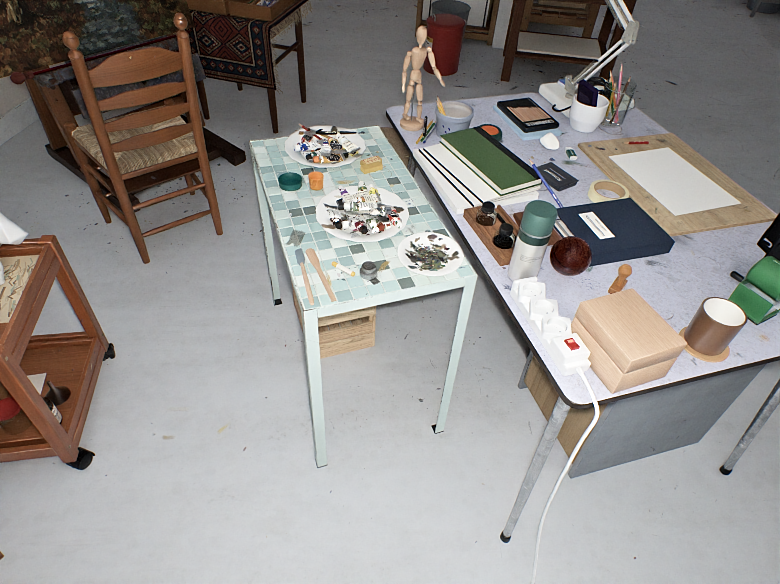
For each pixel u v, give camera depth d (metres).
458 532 1.552
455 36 3.598
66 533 1.503
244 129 3.110
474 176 1.459
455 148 1.515
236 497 1.592
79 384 1.665
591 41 3.829
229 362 1.936
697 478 1.710
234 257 2.333
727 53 4.286
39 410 1.396
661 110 3.537
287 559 1.479
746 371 1.501
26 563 1.447
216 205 2.324
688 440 1.757
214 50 2.809
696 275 1.265
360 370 1.939
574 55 3.635
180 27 1.754
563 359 1.021
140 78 1.772
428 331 2.086
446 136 1.561
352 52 3.978
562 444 1.700
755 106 3.634
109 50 2.457
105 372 1.881
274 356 1.964
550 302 1.117
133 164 2.003
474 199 1.395
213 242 2.396
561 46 3.739
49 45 2.307
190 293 2.168
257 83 2.867
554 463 1.719
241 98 3.378
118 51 2.474
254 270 2.281
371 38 4.188
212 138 2.894
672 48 4.318
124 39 2.508
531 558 1.512
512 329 2.115
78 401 1.630
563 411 1.170
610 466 1.713
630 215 1.355
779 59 4.236
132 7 2.496
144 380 1.865
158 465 1.651
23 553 1.463
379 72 3.756
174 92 1.893
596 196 1.441
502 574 1.479
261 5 2.730
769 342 1.126
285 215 1.416
